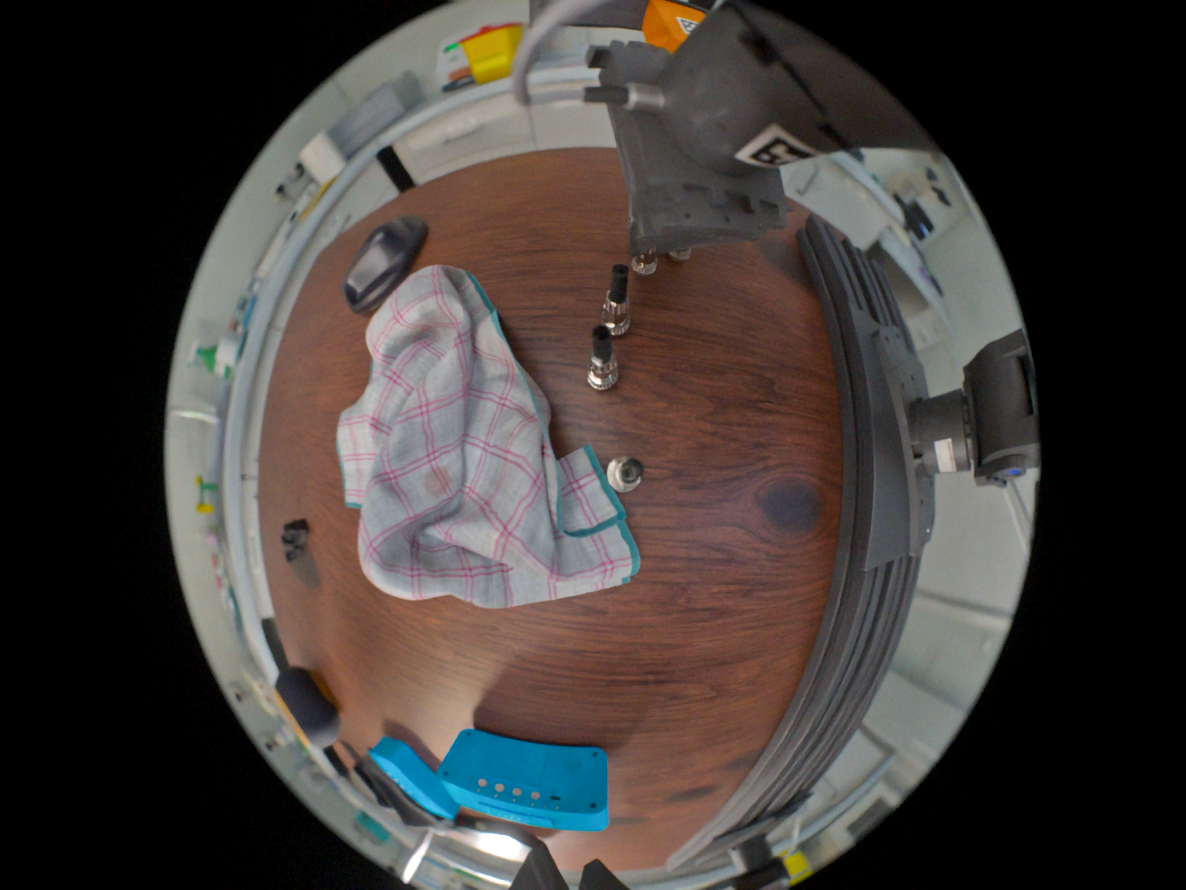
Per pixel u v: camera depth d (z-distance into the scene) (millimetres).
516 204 176
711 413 155
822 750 81
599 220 171
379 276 152
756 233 72
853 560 126
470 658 140
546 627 143
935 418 69
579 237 169
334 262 184
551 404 156
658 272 165
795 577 144
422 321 116
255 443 180
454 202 180
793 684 133
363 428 143
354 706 122
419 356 128
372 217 190
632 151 53
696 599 145
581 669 140
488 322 120
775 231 174
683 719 134
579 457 149
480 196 180
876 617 105
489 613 144
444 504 129
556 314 162
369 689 130
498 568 134
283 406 162
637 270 157
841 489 150
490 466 144
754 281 166
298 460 154
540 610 144
